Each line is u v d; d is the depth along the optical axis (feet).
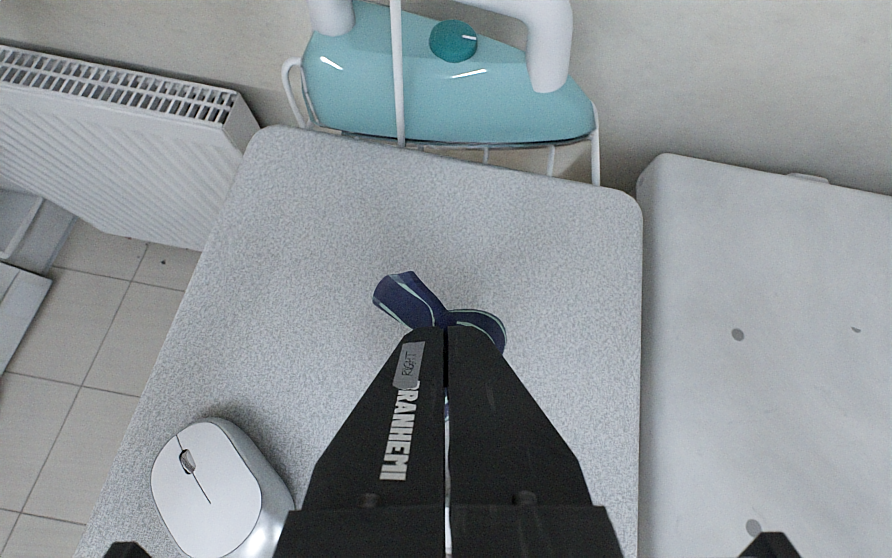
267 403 0.887
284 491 0.797
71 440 3.377
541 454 0.319
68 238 3.950
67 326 3.677
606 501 0.868
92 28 1.690
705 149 1.708
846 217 1.272
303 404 0.891
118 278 3.860
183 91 1.753
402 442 0.330
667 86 1.449
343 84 1.035
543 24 0.881
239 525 0.726
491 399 0.370
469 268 1.025
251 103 1.967
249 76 1.791
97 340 3.654
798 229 1.245
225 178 2.134
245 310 0.951
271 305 0.959
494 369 0.406
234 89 1.892
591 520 0.254
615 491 0.876
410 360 0.418
